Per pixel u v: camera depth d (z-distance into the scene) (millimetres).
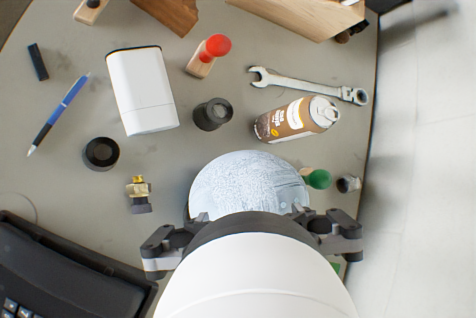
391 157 559
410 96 557
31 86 366
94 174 393
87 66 401
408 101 558
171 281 117
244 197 342
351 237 194
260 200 342
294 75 546
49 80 377
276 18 526
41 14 375
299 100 400
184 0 398
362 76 623
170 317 85
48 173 368
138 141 422
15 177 349
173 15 419
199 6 483
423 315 392
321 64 577
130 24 432
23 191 351
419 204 477
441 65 506
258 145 500
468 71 451
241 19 514
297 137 431
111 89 413
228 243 124
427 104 517
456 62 476
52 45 381
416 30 578
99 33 411
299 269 101
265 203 342
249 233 133
